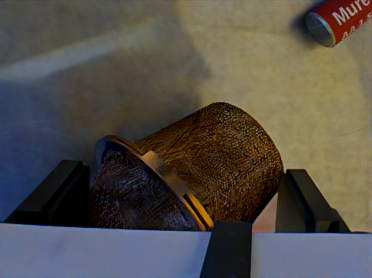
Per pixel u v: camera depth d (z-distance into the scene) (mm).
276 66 171
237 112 136
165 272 53
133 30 154
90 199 119
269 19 172
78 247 57
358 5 168
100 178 118
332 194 174
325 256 61
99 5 151
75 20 148
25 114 140
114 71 151
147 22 156
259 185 128
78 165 127
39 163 140
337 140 177
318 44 178
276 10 173
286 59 172
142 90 153
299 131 172
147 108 153
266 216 164
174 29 159
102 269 53
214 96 162
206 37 163
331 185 174
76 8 148
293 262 58
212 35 163
